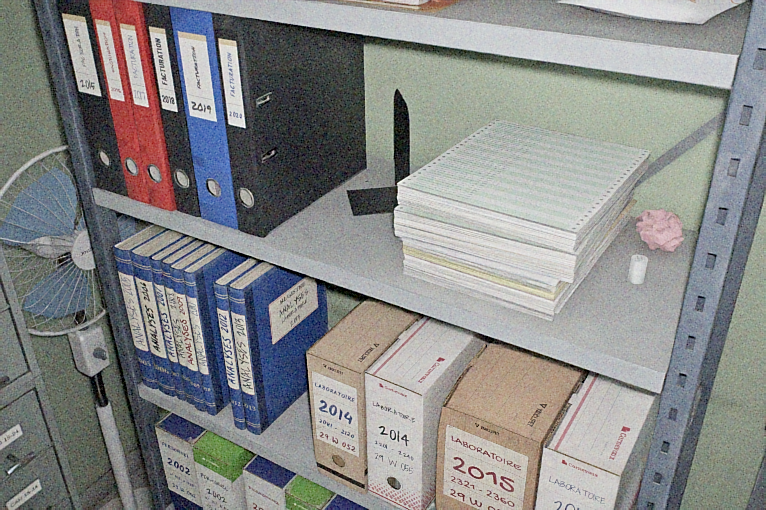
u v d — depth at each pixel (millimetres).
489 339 1237
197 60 1009
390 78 1285
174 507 1650
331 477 1253
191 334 1312
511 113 1193
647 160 1042
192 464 1497
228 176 1080
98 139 1195
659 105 1065
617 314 921
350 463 1206
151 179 1164
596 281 985
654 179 1116
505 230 897
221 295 1211
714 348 1129
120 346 1432
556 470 972
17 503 1446
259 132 1028
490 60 1172
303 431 1353
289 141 1092
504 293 930
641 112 1083
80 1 1073
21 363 1373
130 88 1096
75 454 2144
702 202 1093
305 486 1365
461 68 1205
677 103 1051
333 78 1148
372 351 1137
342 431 1180
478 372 1092
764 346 1140
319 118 1143
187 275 1238
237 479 1452
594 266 1018
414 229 960
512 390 1057
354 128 1238
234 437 1362
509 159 1024
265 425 1353
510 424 999
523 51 747
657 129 1081
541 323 907
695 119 1047
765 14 619
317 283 1379
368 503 1230
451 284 970
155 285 1304
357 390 1116
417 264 989
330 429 1194
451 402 1043
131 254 1298
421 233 958
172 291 1288
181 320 1303
